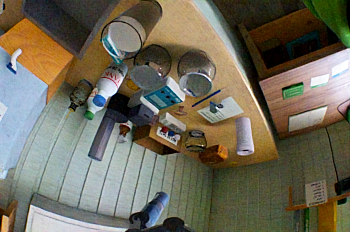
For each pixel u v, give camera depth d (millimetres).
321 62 393
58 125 458
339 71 382
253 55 714
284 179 800
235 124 580
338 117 611
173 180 850
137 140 704
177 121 623
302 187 677
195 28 301
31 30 274
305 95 554
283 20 694
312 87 504
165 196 160
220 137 713
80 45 401
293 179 755
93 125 582
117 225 381
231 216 902
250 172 1013
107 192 530
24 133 280
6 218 119
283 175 821
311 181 650
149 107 494
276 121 764
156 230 88
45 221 205
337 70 384
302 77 481
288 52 847
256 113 517
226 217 926
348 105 506
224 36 502
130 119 487
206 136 723
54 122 447
